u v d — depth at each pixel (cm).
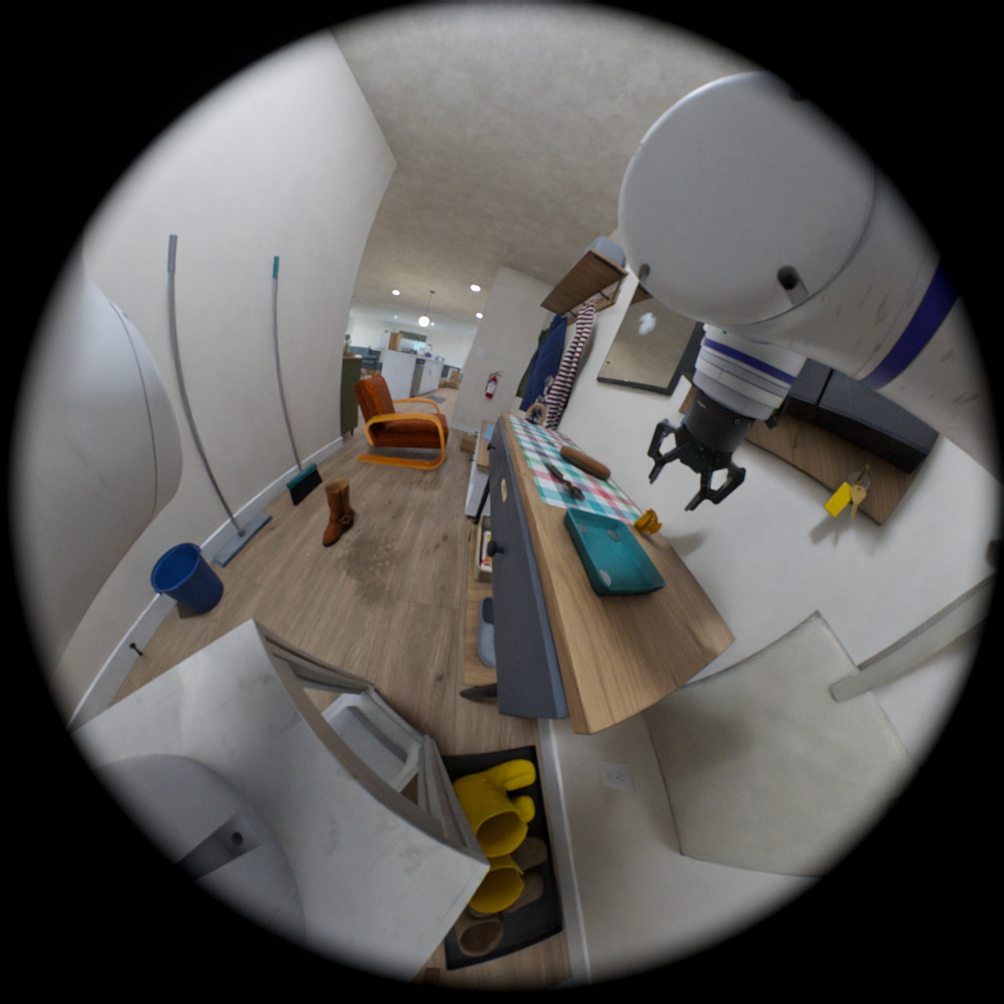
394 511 117.6
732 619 18.4
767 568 15.6
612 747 24.1
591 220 63.3
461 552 112.0
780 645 8.4
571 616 14.8
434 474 168.7
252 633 8.4
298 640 42.6
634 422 53.5
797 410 11.2
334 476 119.0
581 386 90.7
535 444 55.3
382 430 143.8
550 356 108.1
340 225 37.9
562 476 40.0
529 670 14.7
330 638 50.0
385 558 89.5
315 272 47.3
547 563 19.4
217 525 41.6
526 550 23.3
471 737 40.9
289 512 80.6
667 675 11.0
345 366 120.0
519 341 224.5
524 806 20.5
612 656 12.2
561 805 20.0
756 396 8.6
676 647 13.7
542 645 14.4
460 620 79.1
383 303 419.4
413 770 22.4
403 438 154.4
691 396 33.5
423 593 83.3
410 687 49.4
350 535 90.5
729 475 16.0
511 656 18.8
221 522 44.0
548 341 105.4
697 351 26.1
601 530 27.7
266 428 65.1
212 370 25.4
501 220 85.5
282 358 59.1
